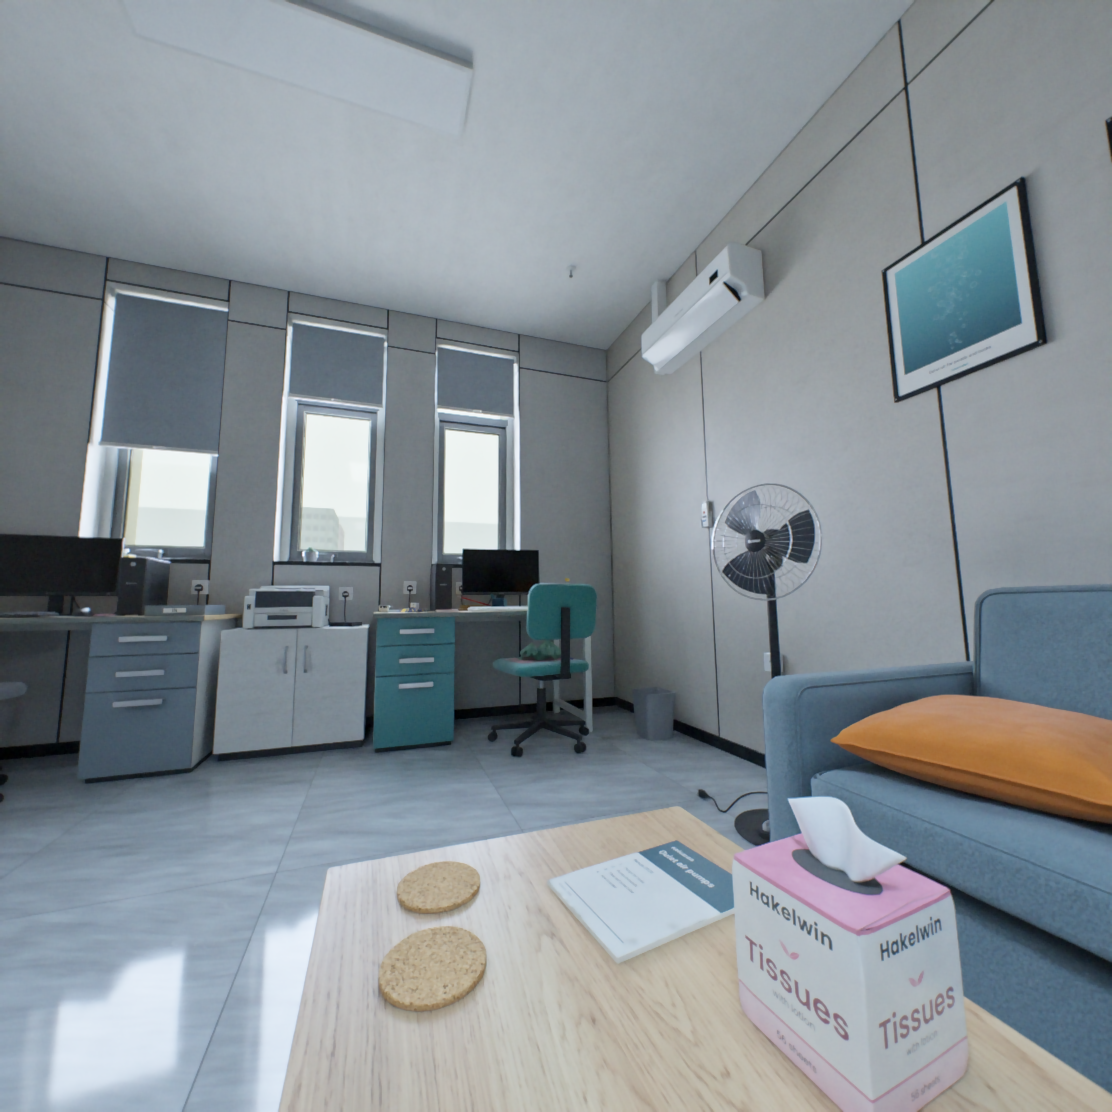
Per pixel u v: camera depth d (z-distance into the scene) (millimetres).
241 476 2981
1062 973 640
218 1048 838
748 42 1808
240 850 1521
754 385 2370
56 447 2688
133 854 1503
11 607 2549
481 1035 381
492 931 503
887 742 894
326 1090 339
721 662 2541
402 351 3408
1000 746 770
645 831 720
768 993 376
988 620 1200
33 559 2450
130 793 2001
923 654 1599
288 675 2499
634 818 764
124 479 2955
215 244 2785
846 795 910
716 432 2633
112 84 1930
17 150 2203
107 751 2120
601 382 3935
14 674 2523
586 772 2196
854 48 1831
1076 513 1256
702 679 2686
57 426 2700
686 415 2901
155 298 3033
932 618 1576
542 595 2458
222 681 2399
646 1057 361
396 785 2060
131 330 2938
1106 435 1208
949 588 1532
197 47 1778
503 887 581
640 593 3355
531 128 2126
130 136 2143
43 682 2558
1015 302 1382
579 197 2489
